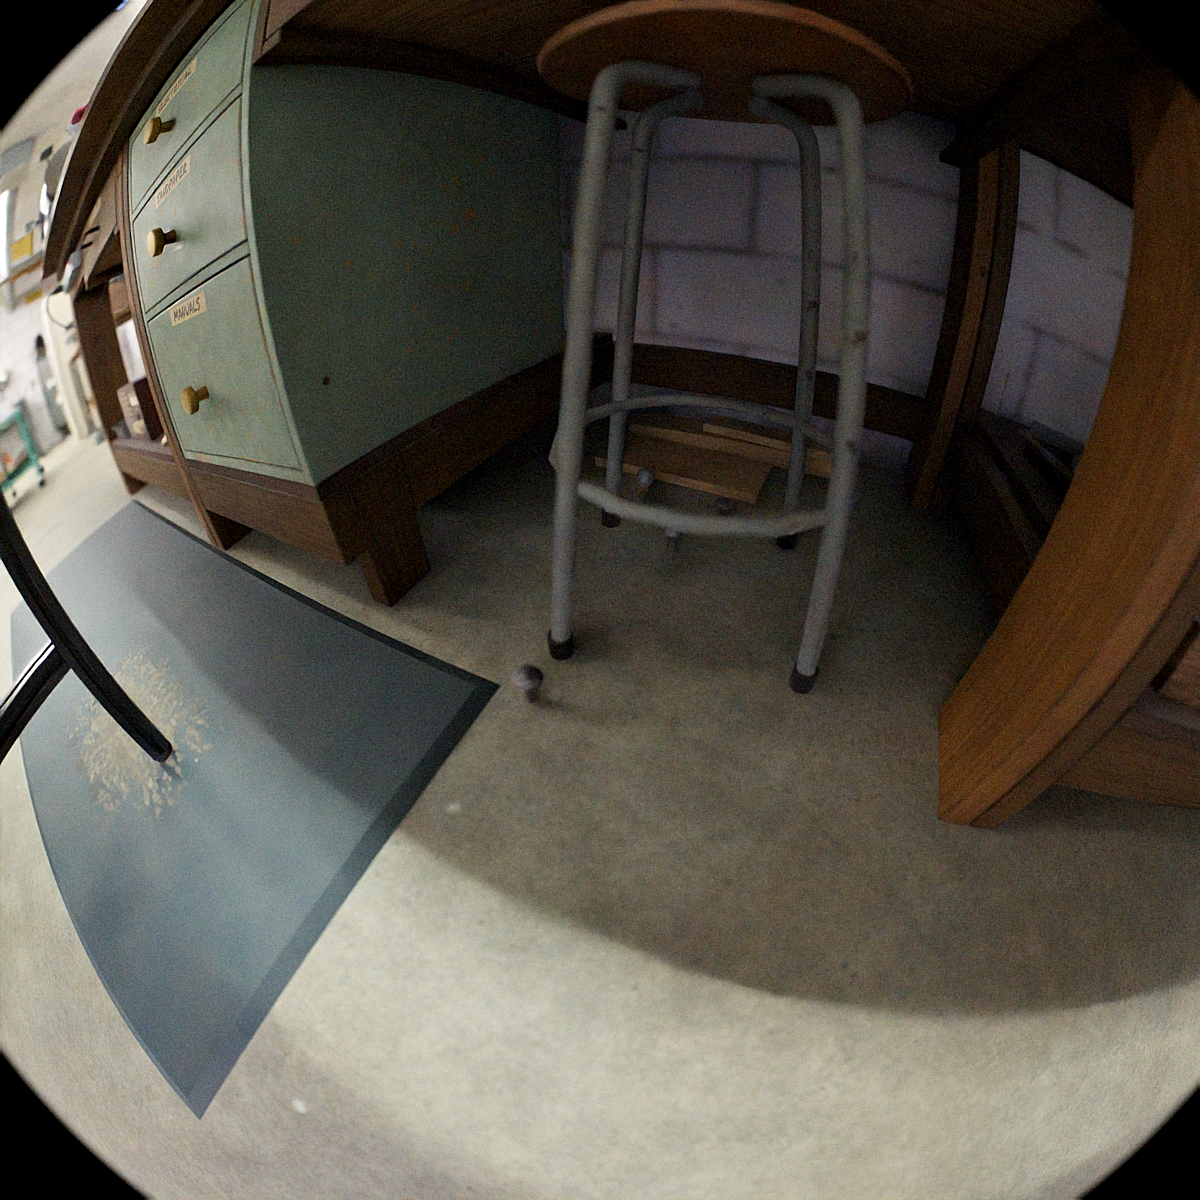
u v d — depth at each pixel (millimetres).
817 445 849
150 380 483
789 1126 168
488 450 693
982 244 451
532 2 180
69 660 245
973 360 581
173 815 323
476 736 448
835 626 559
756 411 575
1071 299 491
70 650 249
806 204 355
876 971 259
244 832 330
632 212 400
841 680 495
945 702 434
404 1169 127
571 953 294
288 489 457
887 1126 145
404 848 354
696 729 455
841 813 376
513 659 526
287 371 351
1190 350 91
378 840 354
